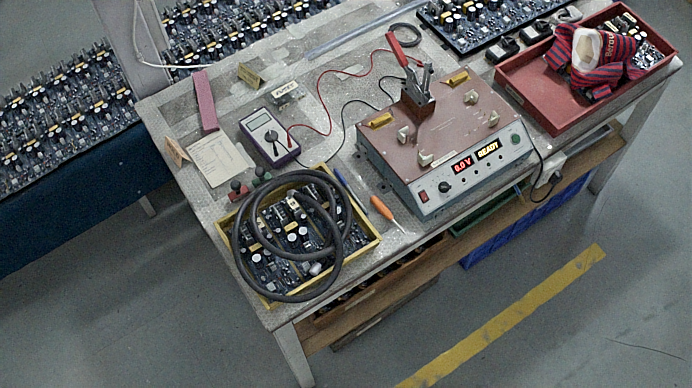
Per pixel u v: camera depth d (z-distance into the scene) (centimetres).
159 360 195.0
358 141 140.9
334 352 194.7
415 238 131.4
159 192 227.3
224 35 195.9
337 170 138.9
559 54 146.9
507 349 194.1
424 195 128.8
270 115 144.6
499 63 149.0
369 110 148.9
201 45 194.0
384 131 134.8
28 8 287.0
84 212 193.9
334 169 139.2
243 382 191.1
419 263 167.7
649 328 195.0
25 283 209.5
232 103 151.3
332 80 154.0
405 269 164.2
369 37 161.4
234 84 154.0
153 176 201.1
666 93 246.6
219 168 141.2
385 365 192.9
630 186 223.3
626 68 141.1
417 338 197.0
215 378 191.9
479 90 140.2
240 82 154.3
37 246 191.5
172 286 208.2
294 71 155.9
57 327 201.0
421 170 129.5
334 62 157.1
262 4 202.5
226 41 193.0
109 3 125.6
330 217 126.2
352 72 154.8
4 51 271.6
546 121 142.0
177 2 199.4
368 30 161.8
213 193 138.3
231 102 151.4
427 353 194.4
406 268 164.0
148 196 226.6
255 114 144.9
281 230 132.0
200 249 215.0
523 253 210.9
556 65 148.0
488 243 200.7
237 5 203.2
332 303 160.8
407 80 133.2
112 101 182.7
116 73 189.6
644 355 190.4
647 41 159.4
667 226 214.3
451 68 155.2
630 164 228.4
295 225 128.7
